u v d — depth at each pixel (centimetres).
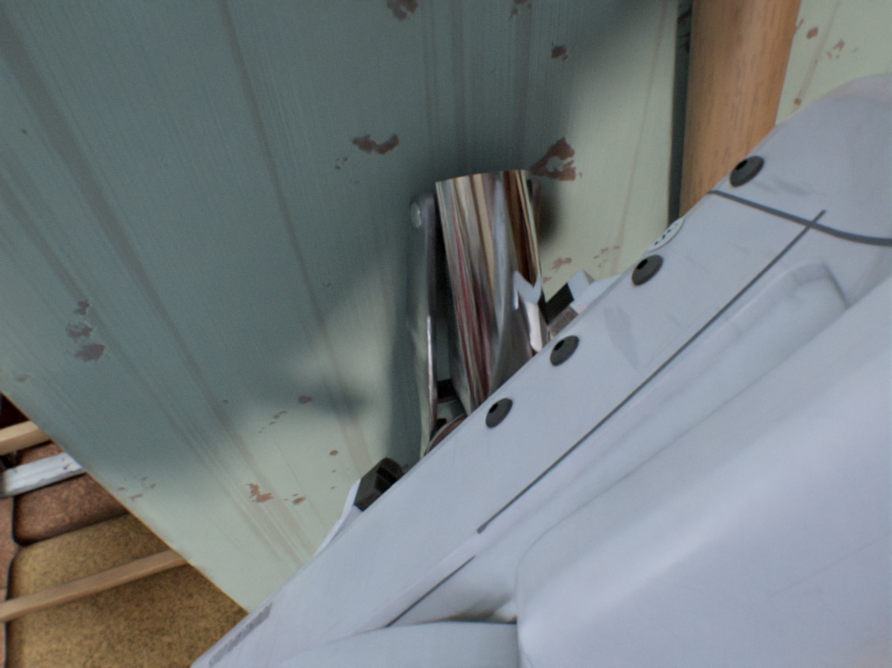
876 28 15.0
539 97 13.1
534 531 7.4
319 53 10.7
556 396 8.9
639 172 16.0
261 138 11.5
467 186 12.6
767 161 8.4
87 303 12.7
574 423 8.0
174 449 17.6
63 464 86.6
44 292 12.1
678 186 17.0
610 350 8.5
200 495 19.9
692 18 12.3
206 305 14.0
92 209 11.2
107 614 75.0
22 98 9.2
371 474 17.0
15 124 9.5
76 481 88.5
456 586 8.0
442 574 8.3
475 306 13.1
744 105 13.0
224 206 12.3
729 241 7.8
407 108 12.2
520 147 14.0
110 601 76.0
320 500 23.0
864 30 14.9
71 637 73.2
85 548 80.8
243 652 12.0
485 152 13.8
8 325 12.3
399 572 9.0
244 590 27.0
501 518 7.9
